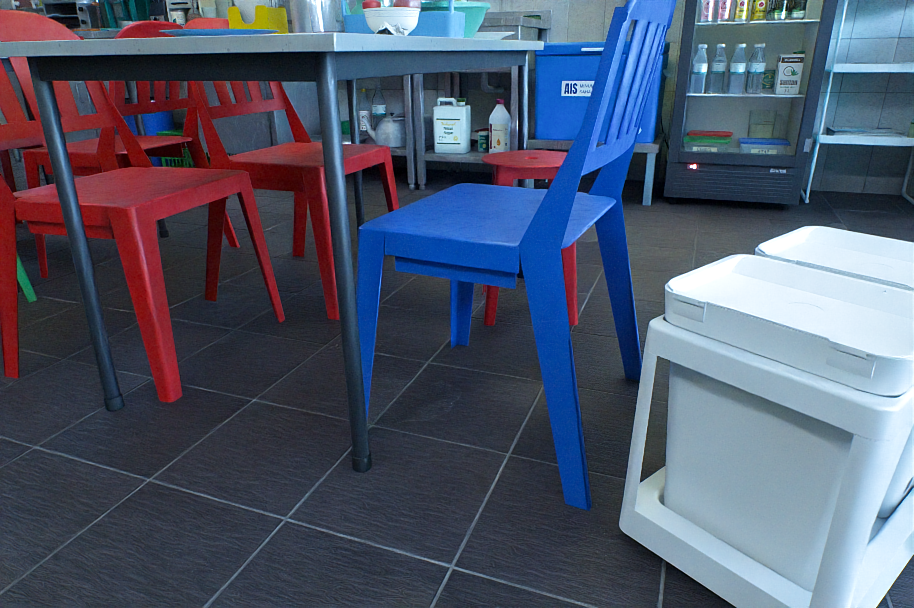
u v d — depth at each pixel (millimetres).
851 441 704
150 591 900
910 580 899
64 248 2532
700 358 788
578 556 951
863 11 3013
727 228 2673
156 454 1210
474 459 1181
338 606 871
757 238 2526
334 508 1059
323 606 871
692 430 874
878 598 850
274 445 1232
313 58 905
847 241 1051
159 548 978
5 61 1987
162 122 4252
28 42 1040
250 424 1304
